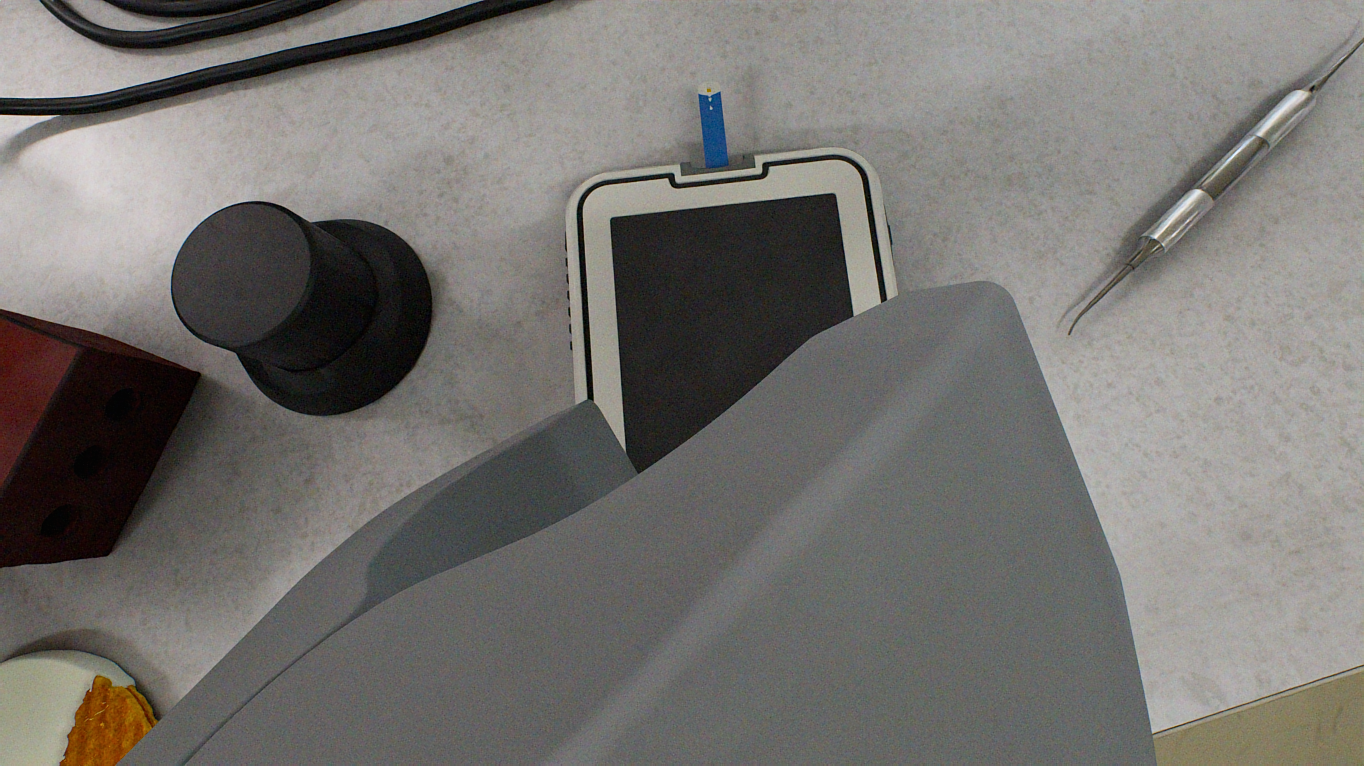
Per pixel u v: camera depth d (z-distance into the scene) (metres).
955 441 0.066
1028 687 0.069
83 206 0.294
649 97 0.285
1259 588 0.230
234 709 0.071
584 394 0.234
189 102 0.301
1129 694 0.091
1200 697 0.225
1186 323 0.250
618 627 0.051
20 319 0.235
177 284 0.223
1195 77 0.269
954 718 0.061
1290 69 0.267
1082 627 0.081
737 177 0.248
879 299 0.233
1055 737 0.071
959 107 0.274
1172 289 0.253
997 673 0.066
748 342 0.234
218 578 0.257
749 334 0.235
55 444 0.226
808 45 0.284
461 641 0.060
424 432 0.263
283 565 0.256
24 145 0.303
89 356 0.227
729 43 0.287
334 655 0.071
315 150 0.291
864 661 0.055
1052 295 0.256
